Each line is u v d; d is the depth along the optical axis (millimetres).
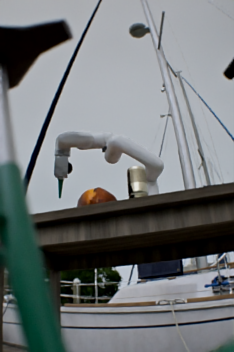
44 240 1028
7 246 236
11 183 268
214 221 862
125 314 2957
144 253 1423
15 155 303
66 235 1008
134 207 926
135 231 934
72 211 993
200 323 2511
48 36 385
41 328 199
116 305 3067
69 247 1365
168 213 923
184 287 3297
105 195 1054
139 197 934
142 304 2888
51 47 410
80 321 3284
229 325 2370
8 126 320
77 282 10639
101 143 1300
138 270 3160
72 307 3444
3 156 290
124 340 2854
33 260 232
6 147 298
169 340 2592
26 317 204
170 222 908
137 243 1336
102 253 1493
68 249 1401
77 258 1525
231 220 846
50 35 383
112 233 957
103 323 3081
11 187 266
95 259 1491
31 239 245
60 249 1398
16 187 268
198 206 899
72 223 1020
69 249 1401
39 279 225
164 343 2608
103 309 3152
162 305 2777
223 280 3126
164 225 911
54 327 206
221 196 862
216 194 854
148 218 938
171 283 3414
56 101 7215
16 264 226
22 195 269
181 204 911
